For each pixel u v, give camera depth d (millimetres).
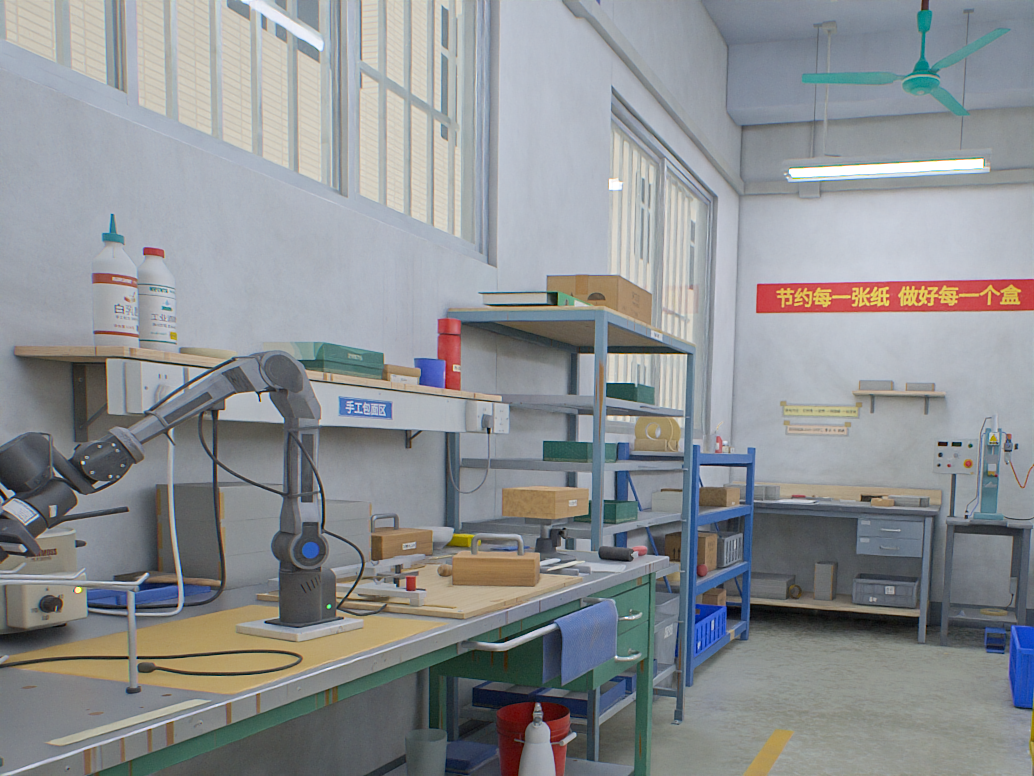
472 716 3013
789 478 6329
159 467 1895
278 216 2175
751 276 6285
